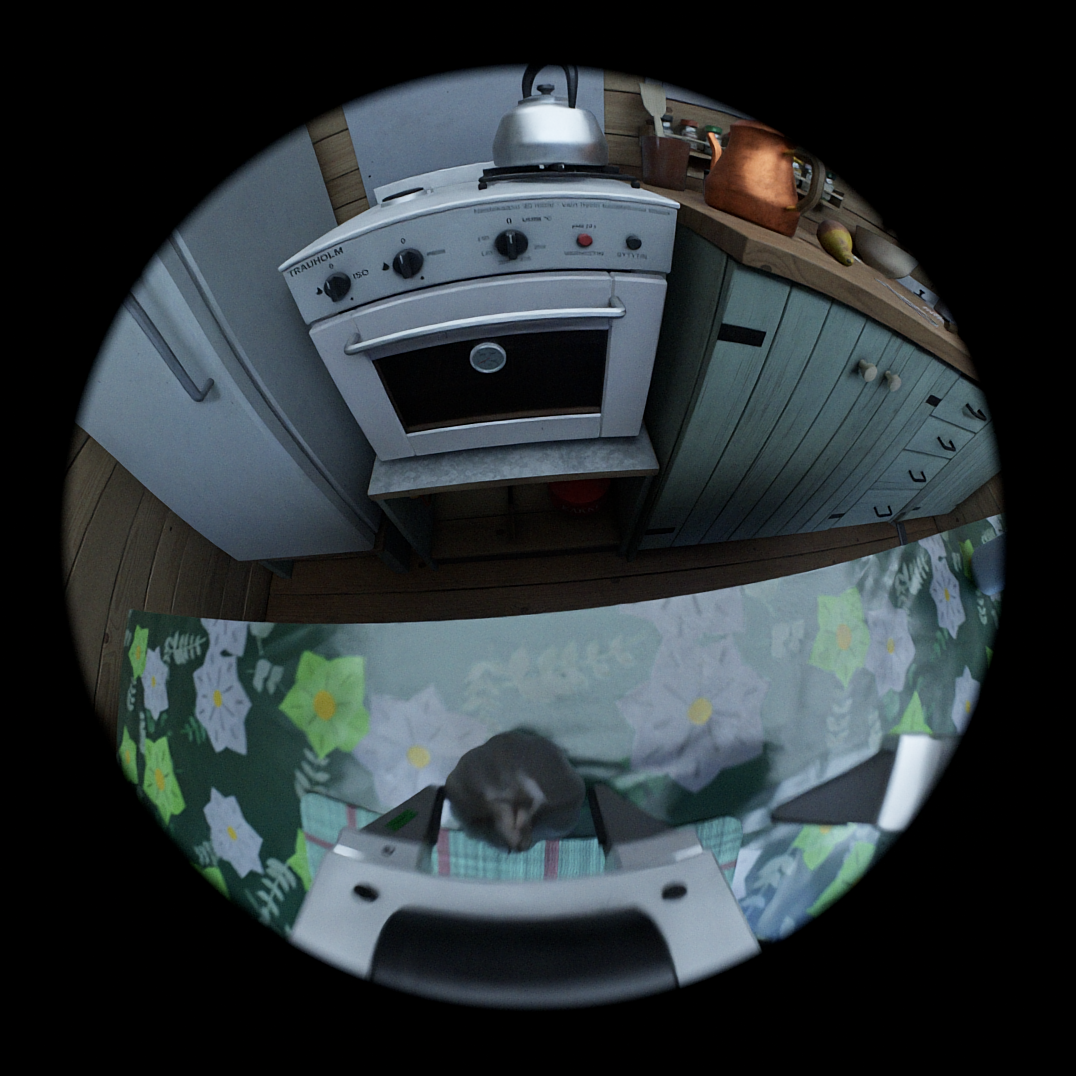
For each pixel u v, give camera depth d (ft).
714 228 0.769
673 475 1.947
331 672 0.493
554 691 0.470
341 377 1.456
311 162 0.868
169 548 1.809
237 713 0.448
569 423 1.918
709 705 0.438
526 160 0.889
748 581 3.070
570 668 0.483
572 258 1.089
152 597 1.525
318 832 0.348
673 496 2.151
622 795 0.391
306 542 2.410
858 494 2.155
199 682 0.470
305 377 1.648
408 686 0.482
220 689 0.468
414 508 2.817
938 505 2.373
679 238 1.064
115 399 0.701
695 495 2.148
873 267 1.182
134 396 0.766
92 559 0.894
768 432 1.583
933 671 0.346
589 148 0.814
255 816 0.344
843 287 0.649
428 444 1.989
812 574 0.507
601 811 0.300
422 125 0.979
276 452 1.496
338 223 1.632
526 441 2.036
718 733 0.416
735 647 0.472
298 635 0.523
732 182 0.706
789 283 0.783
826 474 1.912
